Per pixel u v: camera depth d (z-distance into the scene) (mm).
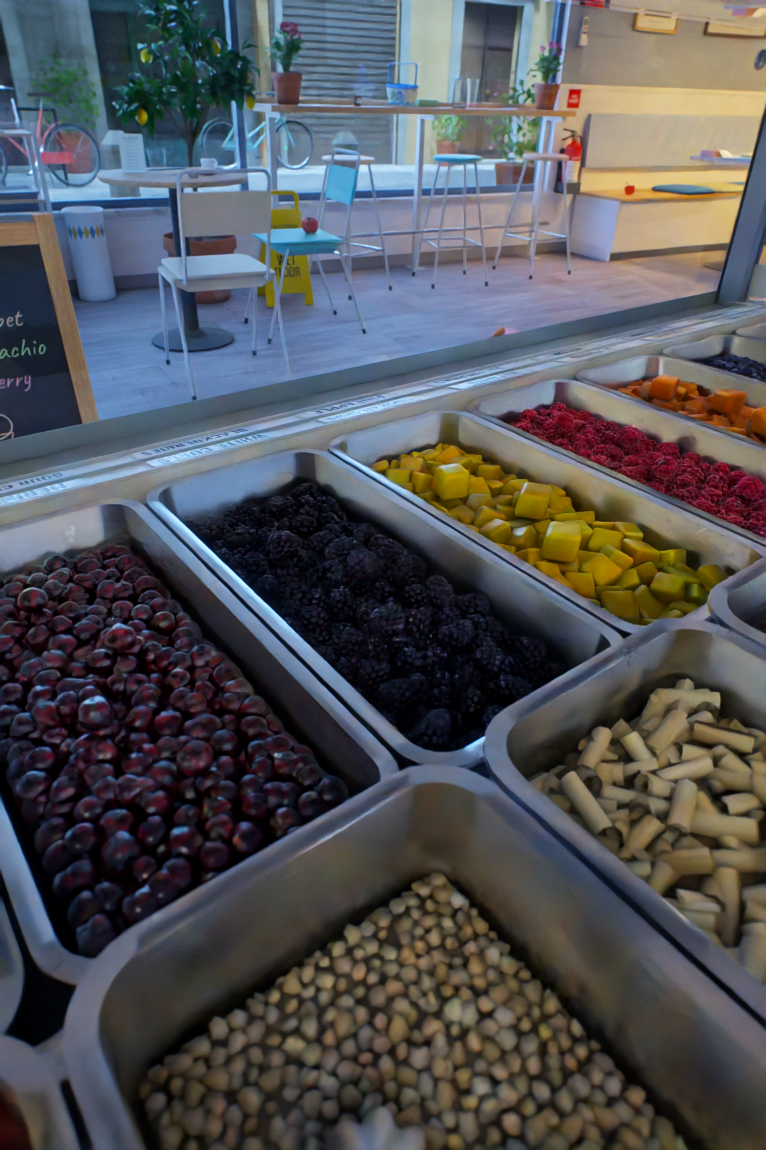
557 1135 230
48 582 501
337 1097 242
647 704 375
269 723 405
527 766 339
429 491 647
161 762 371
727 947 267
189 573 484
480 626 474
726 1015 217
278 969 282
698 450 715
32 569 522
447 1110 237
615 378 881
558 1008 268
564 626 457
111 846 329
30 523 524
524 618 485
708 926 267
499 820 275
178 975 245
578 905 252
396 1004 263
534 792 284
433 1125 233
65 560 531
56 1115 191
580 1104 237
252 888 250
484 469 662
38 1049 251
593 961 254
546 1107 237
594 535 570
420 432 721
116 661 437
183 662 437
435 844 305
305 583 521
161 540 512
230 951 257
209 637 489
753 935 262
